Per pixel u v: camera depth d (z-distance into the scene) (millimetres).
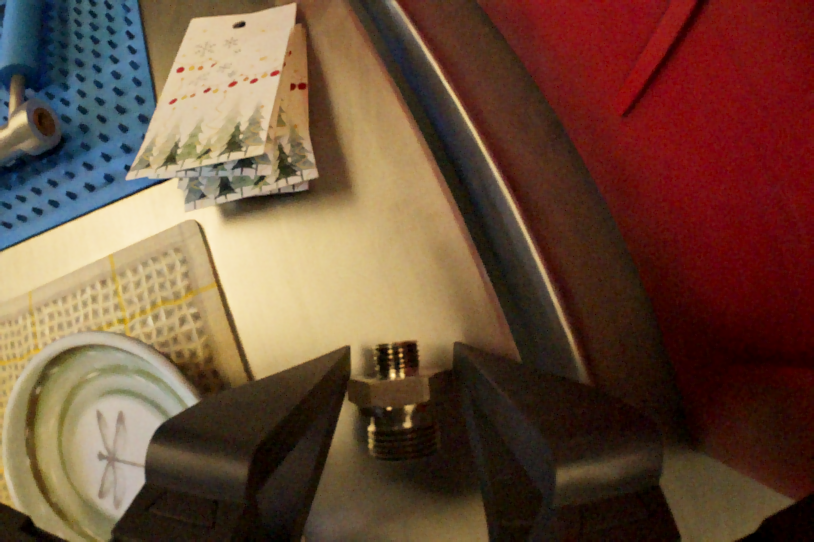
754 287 57
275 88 145
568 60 124
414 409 99
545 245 141
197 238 165
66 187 198
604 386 114
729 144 60
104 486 129
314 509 117
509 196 133
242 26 201
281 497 84
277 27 183
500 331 120
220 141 135
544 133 155
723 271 70
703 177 73
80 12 246
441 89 160
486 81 172
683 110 75
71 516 125
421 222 142
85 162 194
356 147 160
